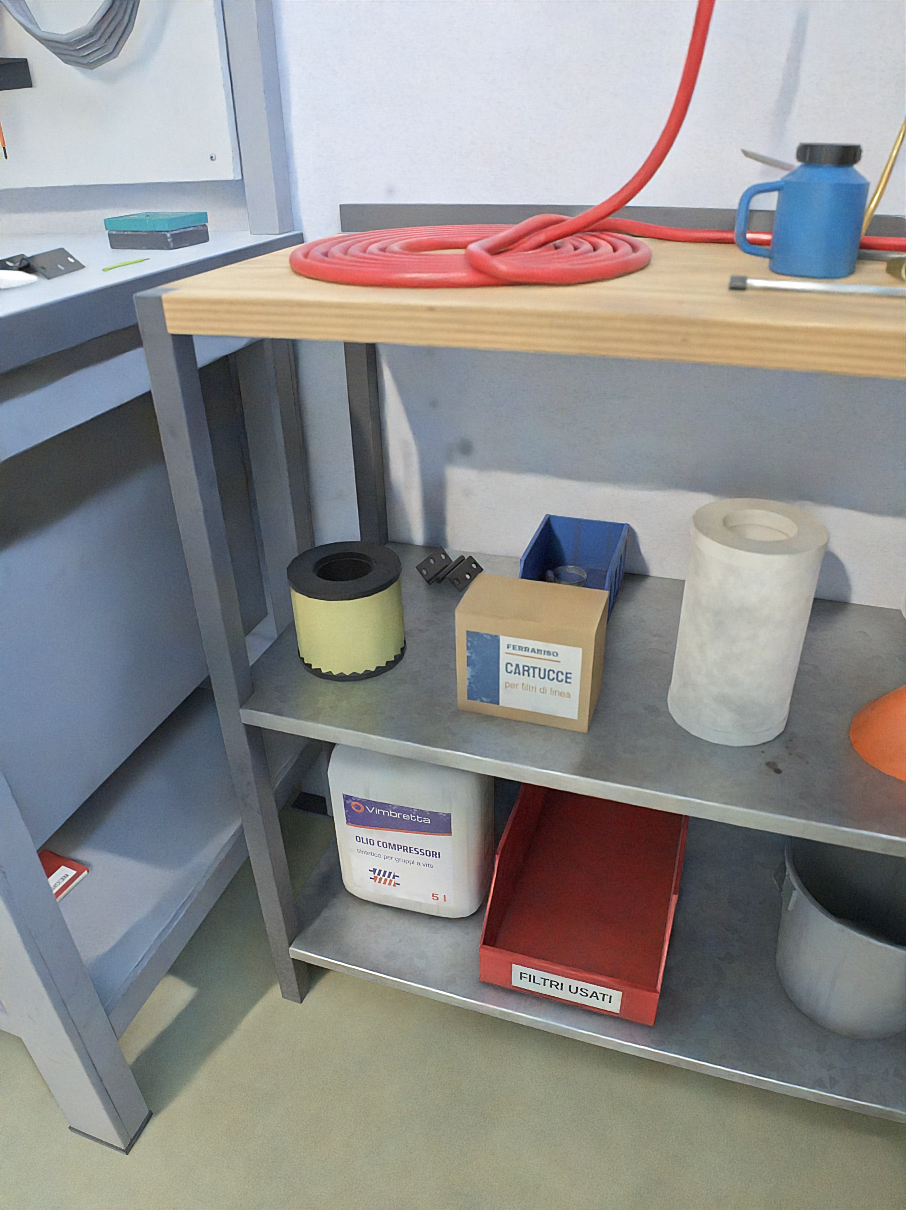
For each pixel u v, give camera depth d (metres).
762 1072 0.881
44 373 0.667
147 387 0.791
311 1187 0.900
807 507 0.957
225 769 1.208
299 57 0.885
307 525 1.148
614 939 1.027
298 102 0.910
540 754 0.771
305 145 0.932
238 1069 1.021
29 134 0.965
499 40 0.818
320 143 0.925
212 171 0.919
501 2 0.800
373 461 1.071
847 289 0.533
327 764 1.331
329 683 0.874
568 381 0.974
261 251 0.902
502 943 1.027
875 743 0.742
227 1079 1.009
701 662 0.752
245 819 0.931
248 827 0.936
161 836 1.096
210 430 1.042
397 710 0.833
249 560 1.178
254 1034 1.062
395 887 1.056
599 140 0.837
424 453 1.081
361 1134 0.950
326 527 1.189
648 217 0.844
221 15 0.843
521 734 0.797
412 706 0.838
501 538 1.107
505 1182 0.901
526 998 0.970
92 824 1.116
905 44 0.715
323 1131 0.954
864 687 0.846
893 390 0.865
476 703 0.820
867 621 0.954
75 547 0.847
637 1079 0.999
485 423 1.033
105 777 0.944
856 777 0.732
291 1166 0.919
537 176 0.873
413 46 0.845
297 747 1.249
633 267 0.655
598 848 1.157
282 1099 0.987
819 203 0.607
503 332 0.567
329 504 1.168
